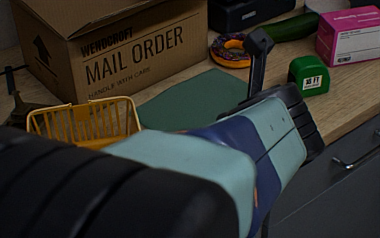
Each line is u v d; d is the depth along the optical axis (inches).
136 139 10.45
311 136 19.89
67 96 39.20
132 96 41.04
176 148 10.27
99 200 5.77
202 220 5.69
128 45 38.53
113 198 5.73
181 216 5.55
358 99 39.96
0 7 44.91
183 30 41.27
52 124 38.76
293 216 42.62
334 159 41.66
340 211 47.92
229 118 13.40
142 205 5.65
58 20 43.93
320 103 39.73
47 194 5.77
